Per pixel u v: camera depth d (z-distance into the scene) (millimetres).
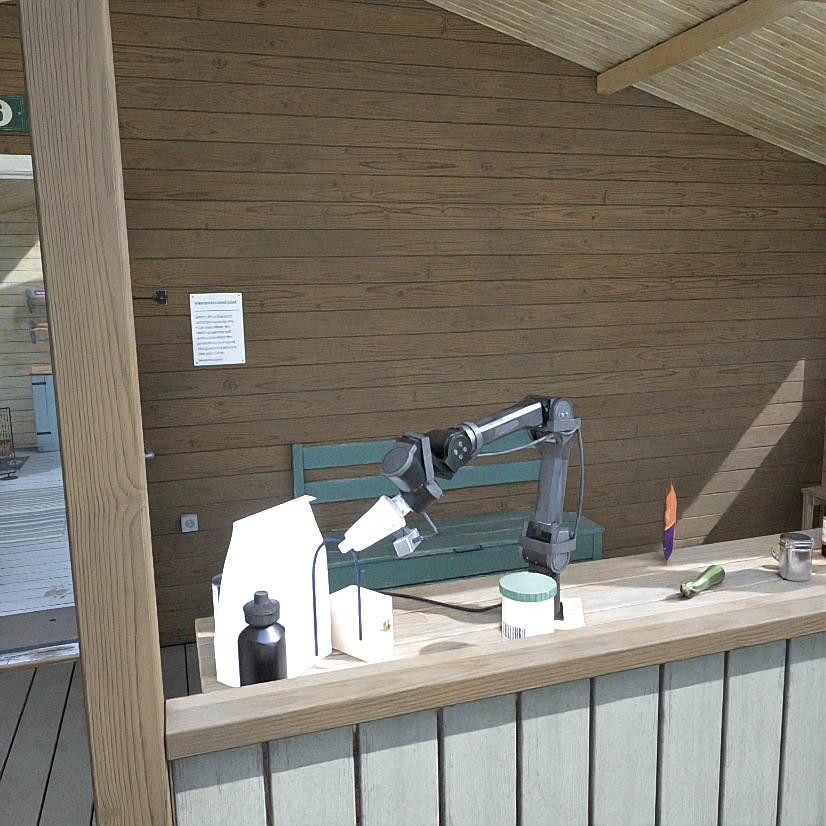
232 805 1059
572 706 1210
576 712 1214
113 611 939
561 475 1510
